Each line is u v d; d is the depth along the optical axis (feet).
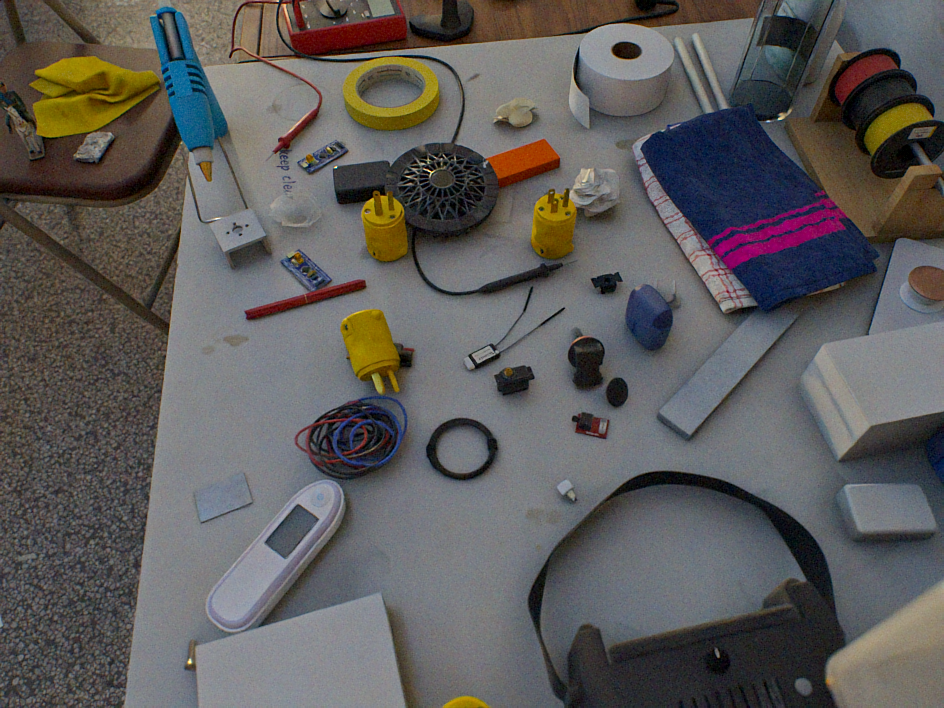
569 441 1.980
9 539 4.379
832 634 1.493
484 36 3.193
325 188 2.531
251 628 1.677
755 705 1.420
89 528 4.413
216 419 2.023
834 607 1.605
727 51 2.958
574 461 1.947
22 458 4.675
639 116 2.737
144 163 3.951
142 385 4.975
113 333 5.220
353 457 1.881
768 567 1.787
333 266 2.332
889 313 2.185
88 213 5.883
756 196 2.350
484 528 1.845
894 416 1.788
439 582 1.769
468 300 2.253
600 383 2.083
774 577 1.773
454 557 1.803
